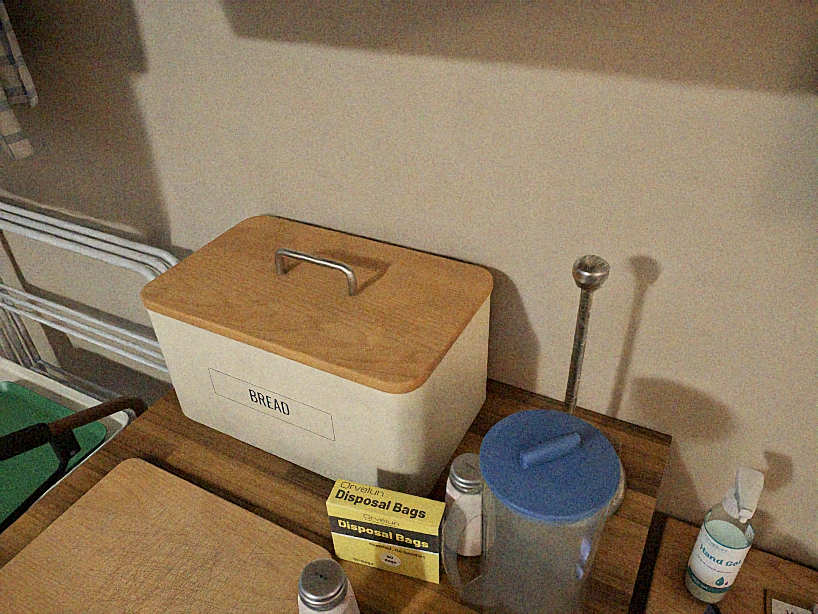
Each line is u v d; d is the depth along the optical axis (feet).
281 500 2.319
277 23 2.353
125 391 4.699
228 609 1.948
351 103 2.387
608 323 2.370
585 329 1.947
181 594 1.993
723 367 2.240
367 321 2.162
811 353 2.058
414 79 2.209
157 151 3.066
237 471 2.436
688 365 2.303
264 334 2.123
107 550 2.130
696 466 2.535
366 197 2.599
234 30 2.463
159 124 2.956
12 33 2.736
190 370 2.440
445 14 2.034
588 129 2.014
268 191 2.851
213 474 2.428
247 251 2.576
